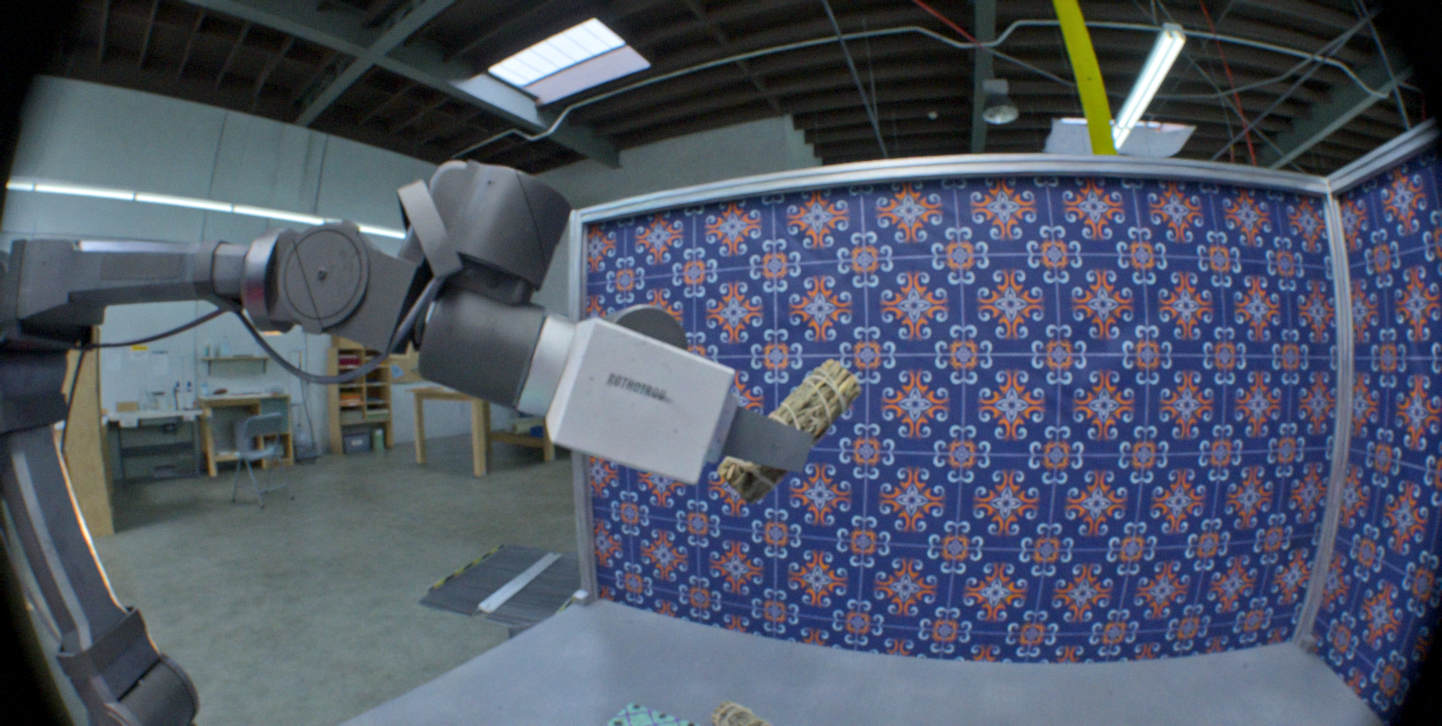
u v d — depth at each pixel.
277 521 2.856
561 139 6.892
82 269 0.120
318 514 3.186
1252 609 0.356
